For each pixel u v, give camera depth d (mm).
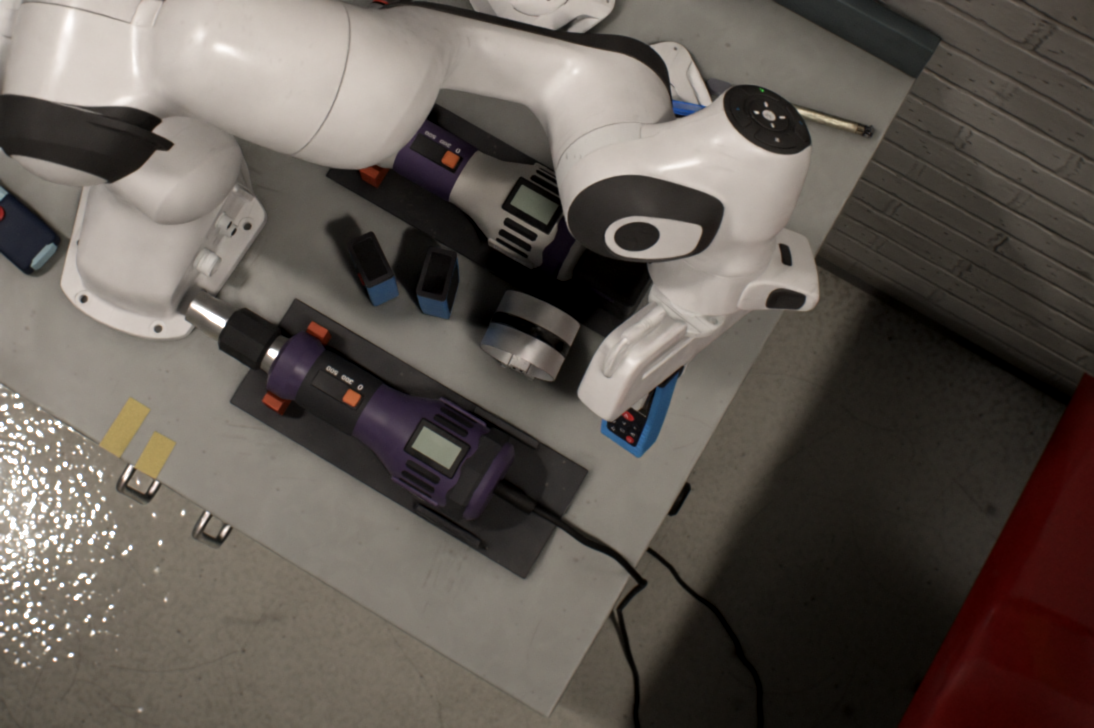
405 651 2789
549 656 1912
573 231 1475
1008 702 1967
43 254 1996
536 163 1972
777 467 2846
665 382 1653
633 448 1730
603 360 1558
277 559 2825
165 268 1934
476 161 1957
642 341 1557
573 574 1931
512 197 1925
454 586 1930
